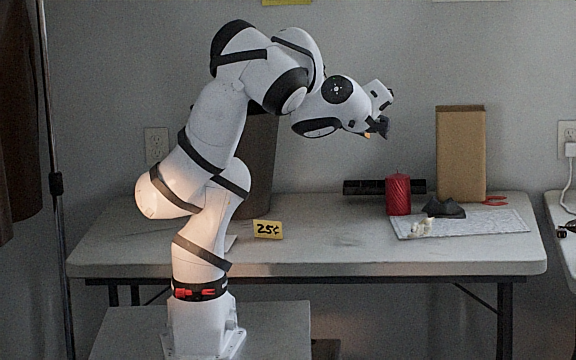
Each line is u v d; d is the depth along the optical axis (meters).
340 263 3.321
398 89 3.828
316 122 2.963
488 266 3.288
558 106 3.800
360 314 4.026
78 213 4.018
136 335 2.926
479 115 3.683
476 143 3.706
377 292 4.002
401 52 3.798
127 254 3.439
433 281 3.339
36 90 3.889
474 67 3.791
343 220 3.643
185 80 3.876
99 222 3.715
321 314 4.037
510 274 3.289
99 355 2.827
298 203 3.813
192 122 2.641
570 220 3.547
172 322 2.811
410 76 3.814
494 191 3.850
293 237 3.518
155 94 3.896
